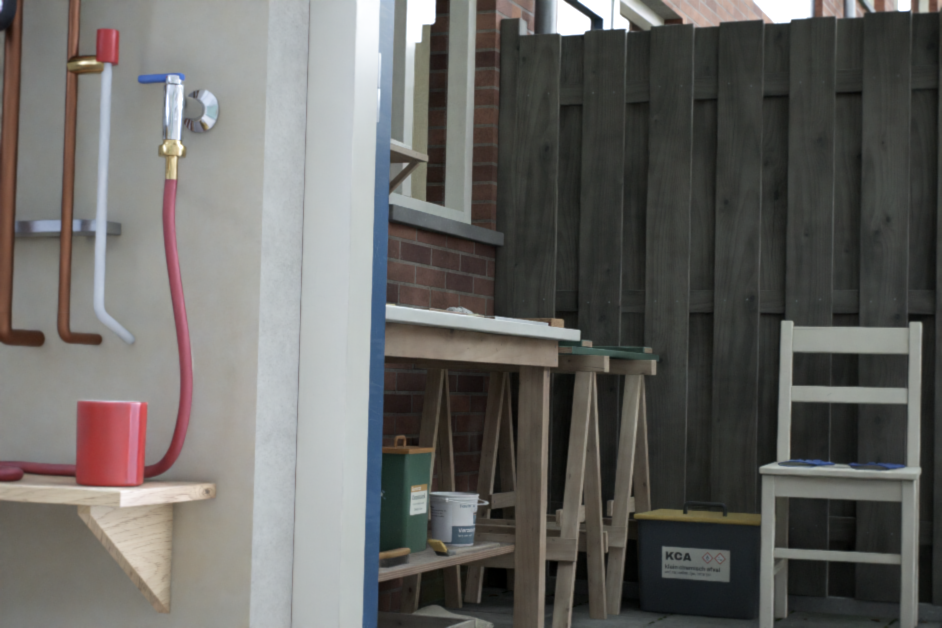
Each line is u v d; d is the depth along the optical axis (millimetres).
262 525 1960
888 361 4844
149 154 2023
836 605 4871
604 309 5195
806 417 4930
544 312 5273
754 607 4683
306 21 2053
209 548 1961
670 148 5137
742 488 4994
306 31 2054
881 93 4892
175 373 1992
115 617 2007
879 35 4902
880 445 4841
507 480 5157
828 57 4958
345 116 2032
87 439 1836
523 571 4222
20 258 2091
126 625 2000
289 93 2014
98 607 2018
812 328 4809
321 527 2016
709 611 4720
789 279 4971
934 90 4866
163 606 1964
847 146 4957
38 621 2051
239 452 1951
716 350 5047
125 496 1785
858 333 4769
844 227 4948
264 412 1963
